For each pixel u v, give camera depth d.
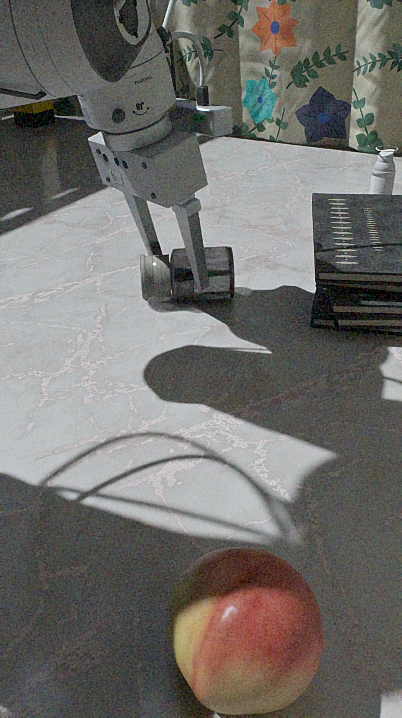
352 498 0.460
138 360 0.624
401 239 0.674
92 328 0.680
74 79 0.460
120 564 0.415
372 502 0.456
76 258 0.839
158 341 0.653
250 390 0.576
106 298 0.738
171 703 0.337
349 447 0.507
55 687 0.346
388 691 0.340
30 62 0.448
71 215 0.979
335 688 0.342
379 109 1.189
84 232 0.917
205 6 1.270
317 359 0.617
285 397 0.566
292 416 0.542
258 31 1.250
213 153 1.262
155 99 0.560
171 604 0.329
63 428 0.536
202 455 0.503
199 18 1.284
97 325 0.685
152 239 0.720
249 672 0.291
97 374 0.604
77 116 1.587
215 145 1.315
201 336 0.660
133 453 0.507
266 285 0.757
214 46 1.302
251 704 0.298
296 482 0.475
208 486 0.474
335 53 1.208
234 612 0.297
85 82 0.464
